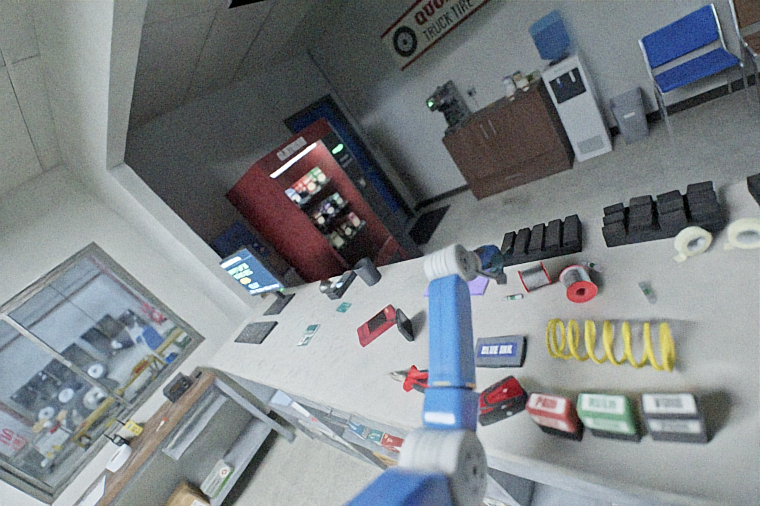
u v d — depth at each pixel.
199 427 2.055
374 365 0.917
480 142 3.303
